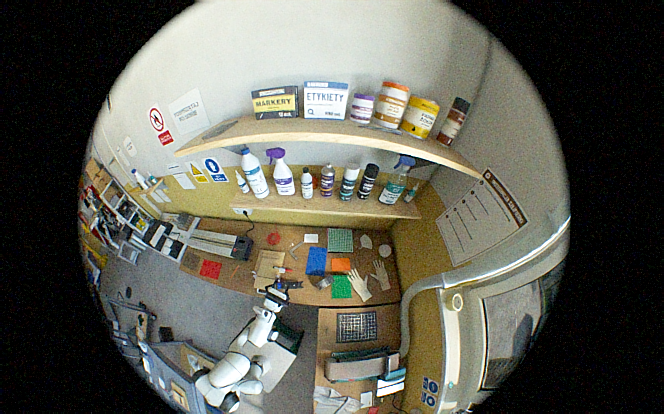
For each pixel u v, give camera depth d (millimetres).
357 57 250
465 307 368
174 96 236
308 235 1093
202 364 537
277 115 323
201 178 704
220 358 768
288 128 257
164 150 457
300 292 810
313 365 934
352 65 276
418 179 668
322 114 308
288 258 961
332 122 303
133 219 1145
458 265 401
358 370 360
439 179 569
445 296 432
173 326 783
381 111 307
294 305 1405
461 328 303
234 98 351
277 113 318
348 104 400
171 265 1388
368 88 340
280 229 1118
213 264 846
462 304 384
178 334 742
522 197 126
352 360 408
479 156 299
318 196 647
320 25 157
